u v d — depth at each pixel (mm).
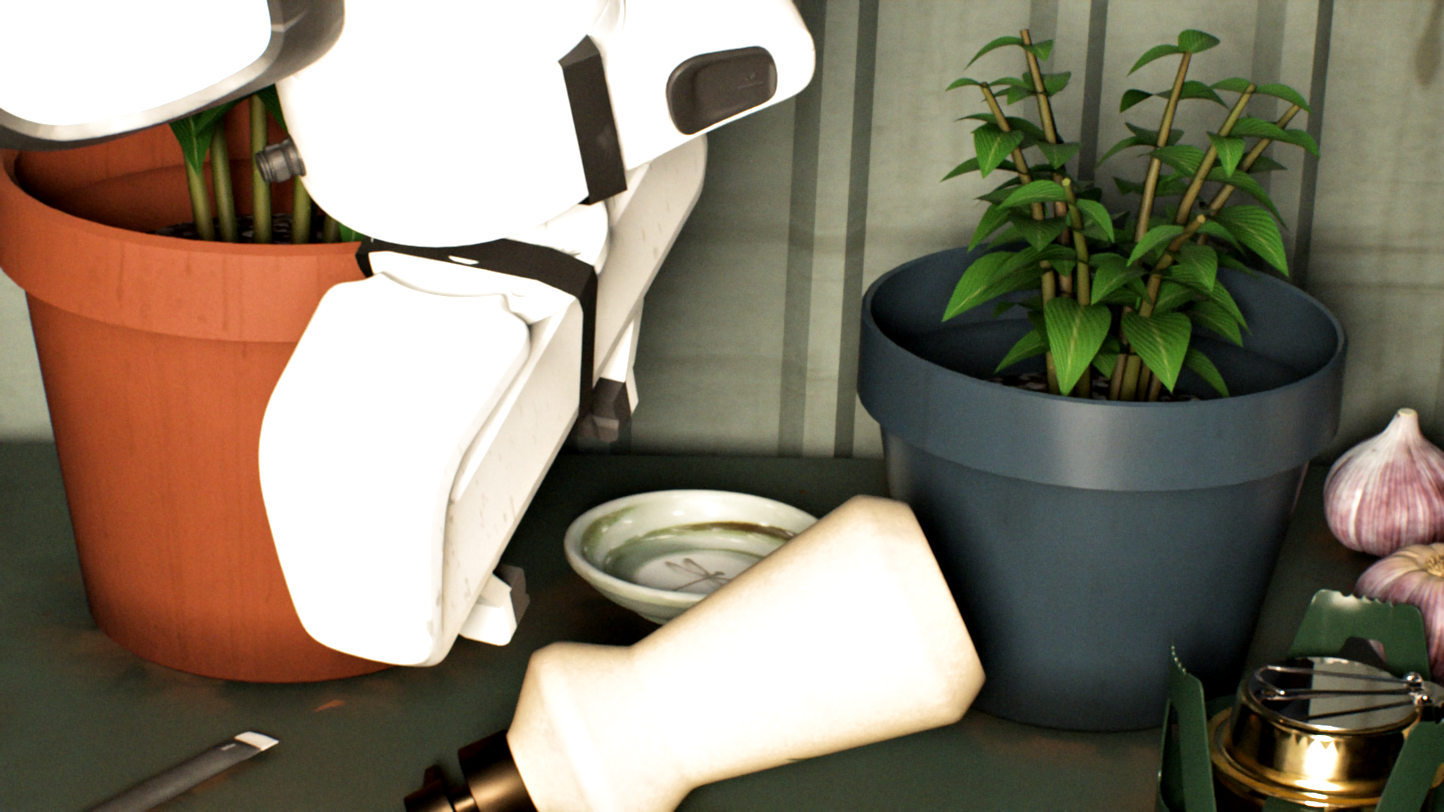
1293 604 1331
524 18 886
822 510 1393
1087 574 1190
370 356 938
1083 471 1164
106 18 836
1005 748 1213
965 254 1290
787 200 1482
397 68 885
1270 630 1309
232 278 1148
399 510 919
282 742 1193
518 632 1280
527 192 916
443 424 919
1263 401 1169
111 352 1182
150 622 1230
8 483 1382
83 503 1231
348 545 931
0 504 1364
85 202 1277
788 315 1498
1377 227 1503
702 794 1173
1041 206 1207
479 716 1218
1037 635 1206
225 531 1200
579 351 1007
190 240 1149
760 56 934
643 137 931
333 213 932
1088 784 1191
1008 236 1238
